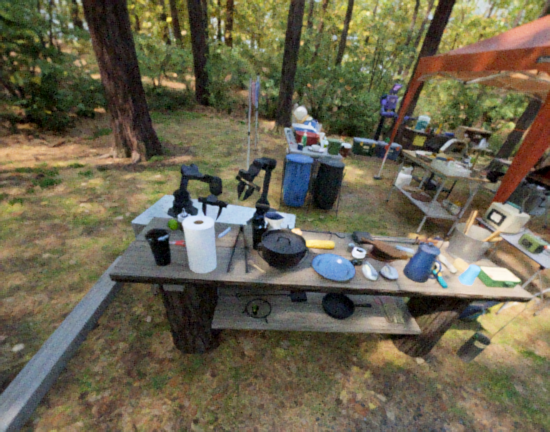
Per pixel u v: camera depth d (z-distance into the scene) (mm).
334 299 1764
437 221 4052
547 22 3222
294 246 1198
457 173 3014
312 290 1198
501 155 7723
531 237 2157
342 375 1668
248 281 1133
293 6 6182
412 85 4438
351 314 1607
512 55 2653
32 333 1607
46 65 4561
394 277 1252
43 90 5068
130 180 3682
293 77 7181
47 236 2399
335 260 1352
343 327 1577
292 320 1566
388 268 1305
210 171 4454
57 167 3597
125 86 3860
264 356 1701
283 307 1643
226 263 1214
